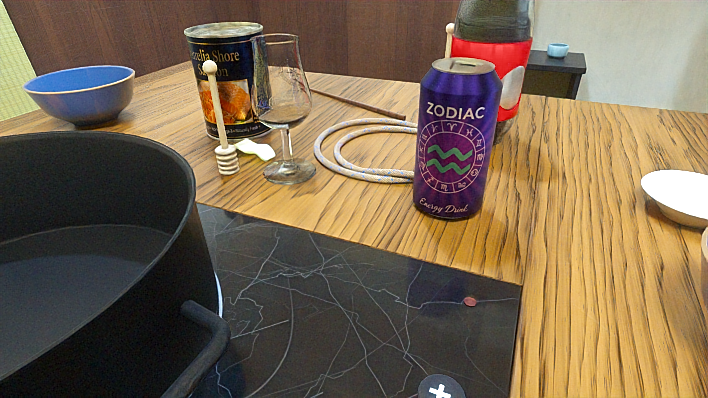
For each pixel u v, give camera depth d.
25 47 1.090
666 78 1.846
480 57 0.403
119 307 0.159
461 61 0.311
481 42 0.397
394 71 1.768
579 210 0.350
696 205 0.344
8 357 0.227
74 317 0.251
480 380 0.216
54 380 0.142
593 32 1.870
